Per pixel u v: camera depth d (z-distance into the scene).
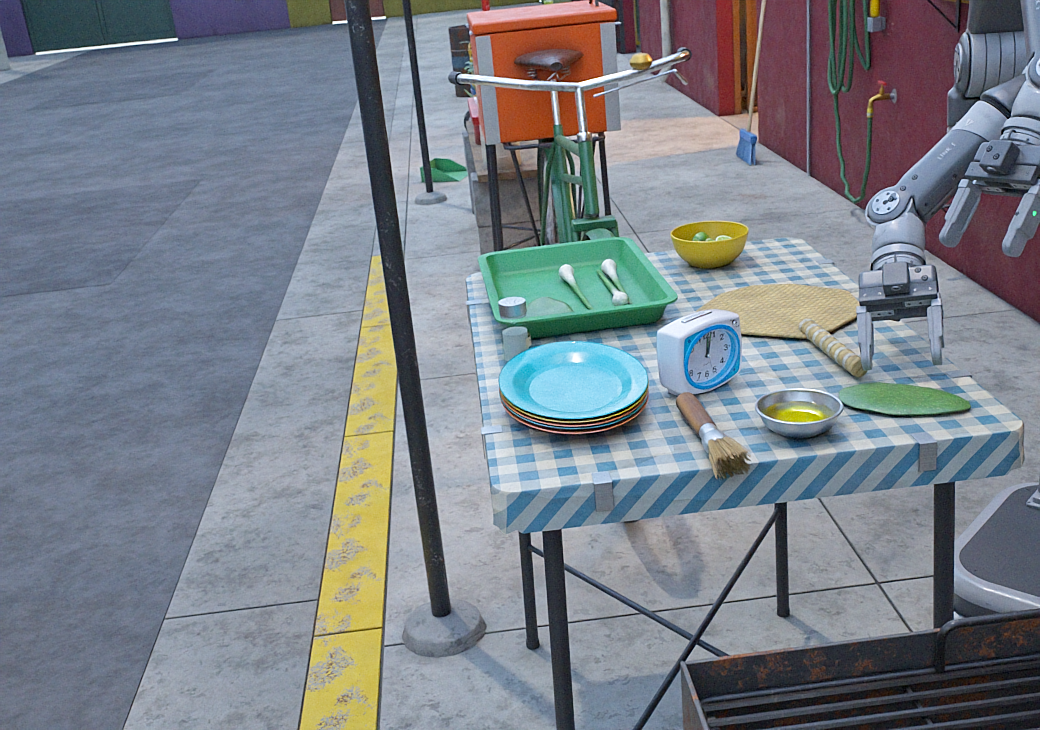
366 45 1.916
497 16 3.460
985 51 1.722
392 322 2.103
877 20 4.609
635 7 11.912
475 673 2.229
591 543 2.644
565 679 1.418
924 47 4.283
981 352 3.476
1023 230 1.330
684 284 1.879
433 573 2.295
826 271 1.872
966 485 2.731
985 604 1.911
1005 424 1.297
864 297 1.442
